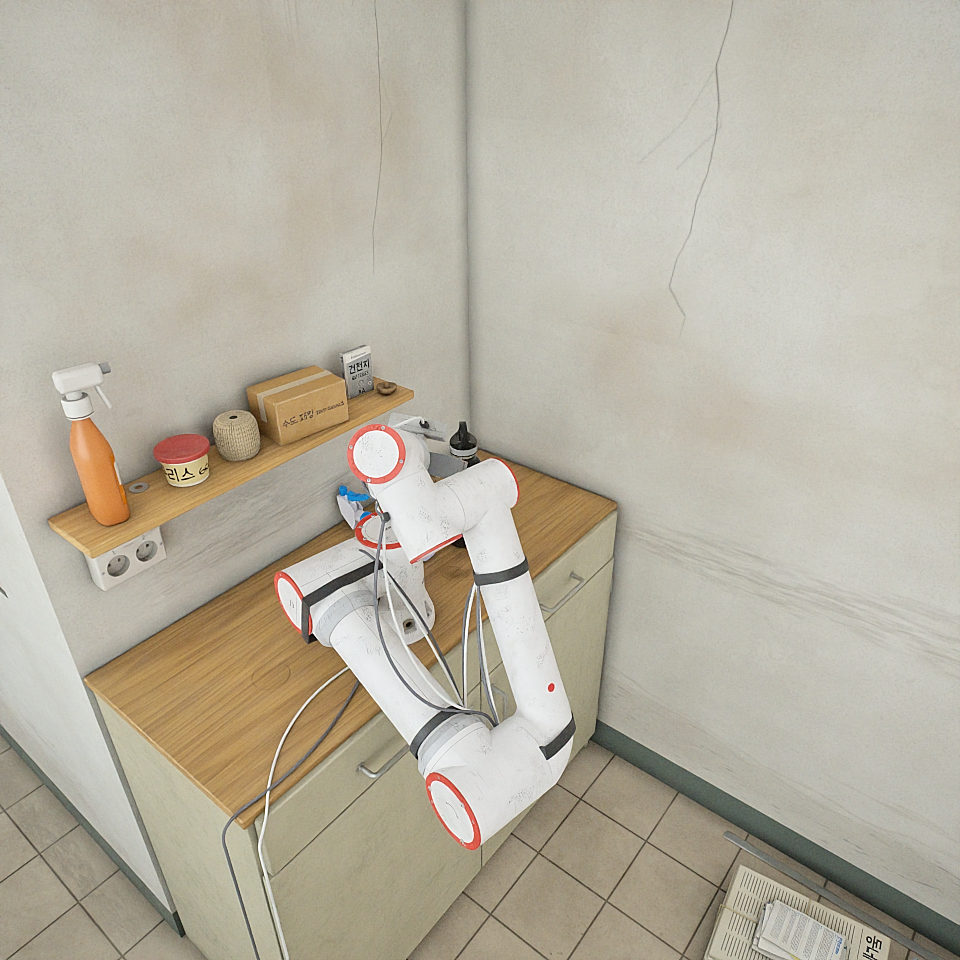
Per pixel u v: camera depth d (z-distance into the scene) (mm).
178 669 1351
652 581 1850
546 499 1812
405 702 1131
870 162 1202
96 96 1054
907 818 1671
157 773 1316
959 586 1390
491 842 1843
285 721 1251
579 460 1836
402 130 1507
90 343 1159
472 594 1125
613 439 1746
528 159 1583
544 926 1802
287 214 1361
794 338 1392
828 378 1383
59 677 1443
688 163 1381
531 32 1465
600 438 1768
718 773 1981
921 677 1512
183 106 1152
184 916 1703
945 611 1426
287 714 1263
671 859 1942
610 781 2138
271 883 1178
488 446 2014
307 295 1456
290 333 1453
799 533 1549
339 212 1451
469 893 1870
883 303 1275
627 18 1343
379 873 1444
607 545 1803
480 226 1732
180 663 1363
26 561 1237
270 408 1355
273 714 1263
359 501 1772
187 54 1132
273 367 1448
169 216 1191
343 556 1284
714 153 1345
